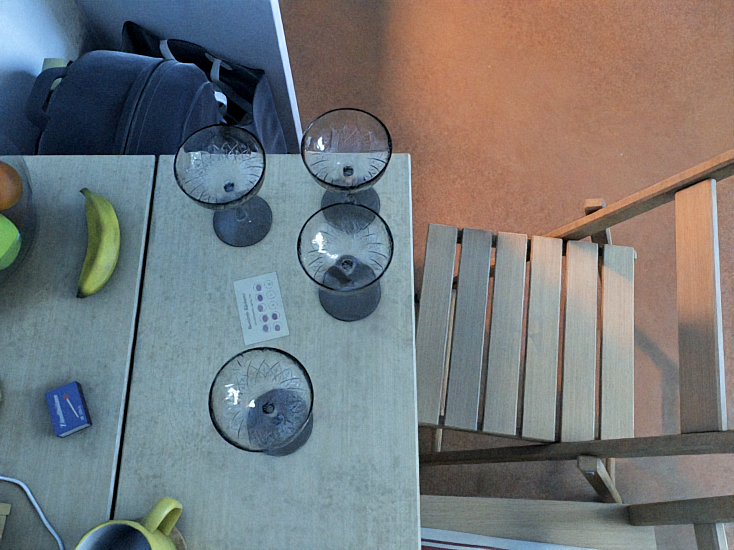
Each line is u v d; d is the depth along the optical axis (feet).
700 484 4.888
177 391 2.739
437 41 6.299
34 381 2.763
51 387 2.753
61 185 3.079
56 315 2.861
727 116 5.958
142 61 4.002
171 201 3.042
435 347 3.759
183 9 4.652
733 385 5.132
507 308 3.831
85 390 2.746
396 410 2.699
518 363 3.719
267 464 2.633
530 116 5.996
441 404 4.698
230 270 2.921
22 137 4.438
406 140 5.933
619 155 5.842
